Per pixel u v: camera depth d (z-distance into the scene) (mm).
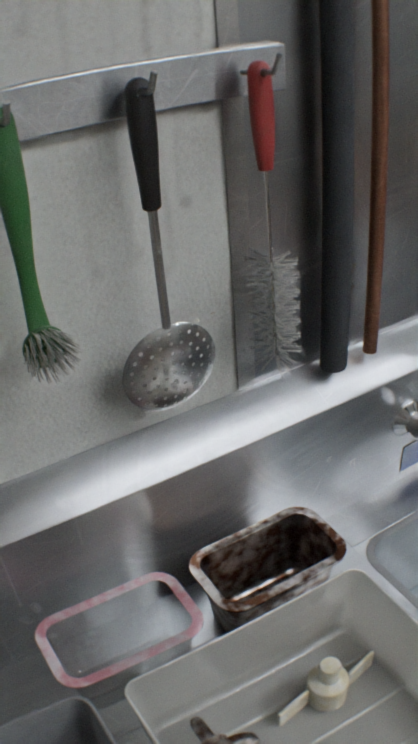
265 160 636
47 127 553
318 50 658
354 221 801
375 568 901
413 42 710
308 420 854
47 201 602
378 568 900
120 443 771
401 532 965
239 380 830
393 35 692
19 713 743
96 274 666
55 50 533
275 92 660
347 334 828
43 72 538
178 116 624
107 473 759
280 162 707
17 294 633
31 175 582
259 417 831
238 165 681
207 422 809
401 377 911
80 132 584
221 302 762
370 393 892
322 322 823
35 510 724
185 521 830
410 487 1022
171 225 681
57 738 643
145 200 599
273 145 632
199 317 757
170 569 862
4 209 537
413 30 701
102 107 568
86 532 756
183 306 738
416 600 849
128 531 789
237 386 837
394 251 861
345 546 811
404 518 971
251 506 881
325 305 803
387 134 713
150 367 688
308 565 890
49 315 662
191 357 709
